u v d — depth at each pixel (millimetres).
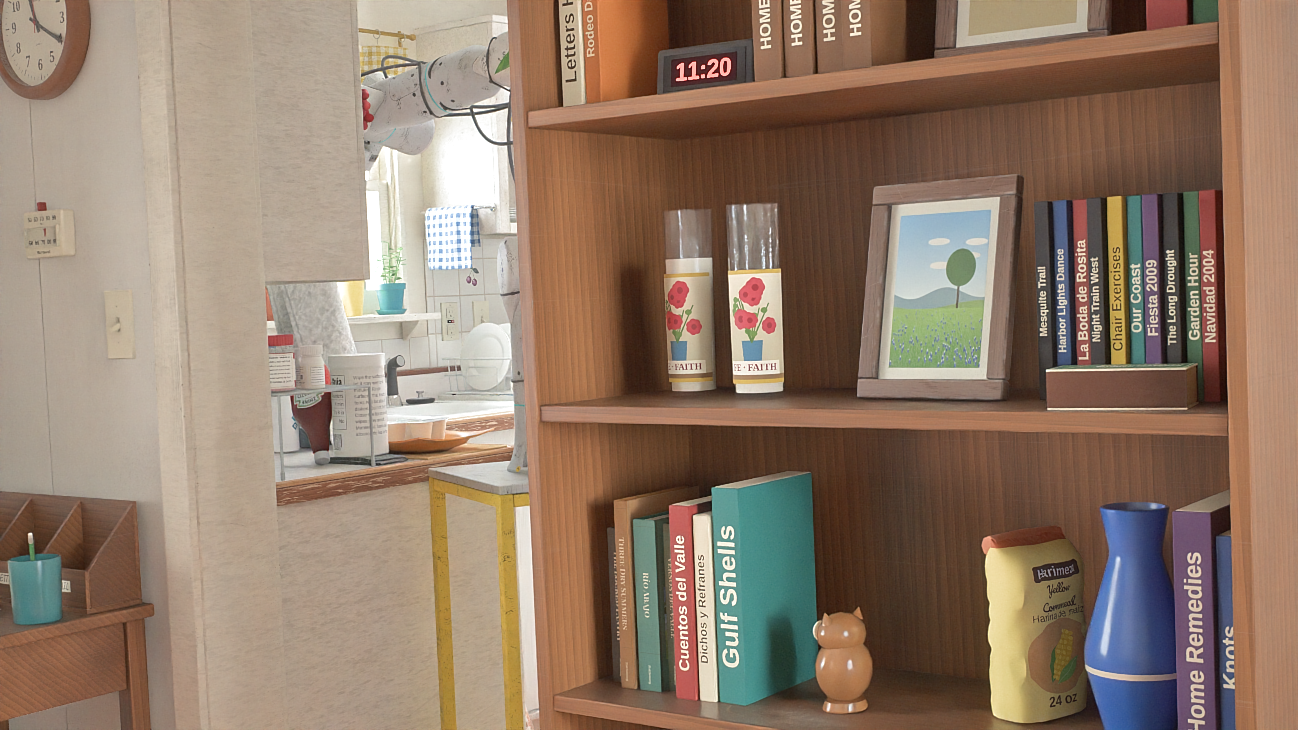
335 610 2949
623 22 1808
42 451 2896
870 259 1683
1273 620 1377
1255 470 1338
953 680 1792
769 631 1757
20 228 2892
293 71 2877
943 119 1779
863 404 1610
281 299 3430
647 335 1945
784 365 1922
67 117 2787
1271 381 1374
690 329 1796
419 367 4834
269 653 2756
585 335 1852
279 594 2782
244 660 2714
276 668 2768
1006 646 1608
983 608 1788
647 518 1820
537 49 1787
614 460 1893
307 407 3128
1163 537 1520
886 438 1847
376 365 3092
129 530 2676
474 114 3158
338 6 2962
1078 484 1714
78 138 2772
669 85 1757
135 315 2710
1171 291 1487
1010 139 1734
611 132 1861
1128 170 1660
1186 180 1625
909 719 1641
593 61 1780
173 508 2657
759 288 1718
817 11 1614
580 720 1842
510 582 2759
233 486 2697
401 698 3081
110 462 2778
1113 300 1521
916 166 1802
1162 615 1501
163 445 2662
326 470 2996
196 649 2645
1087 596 1716
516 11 1764
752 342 1722
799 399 1716
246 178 2720
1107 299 1529
